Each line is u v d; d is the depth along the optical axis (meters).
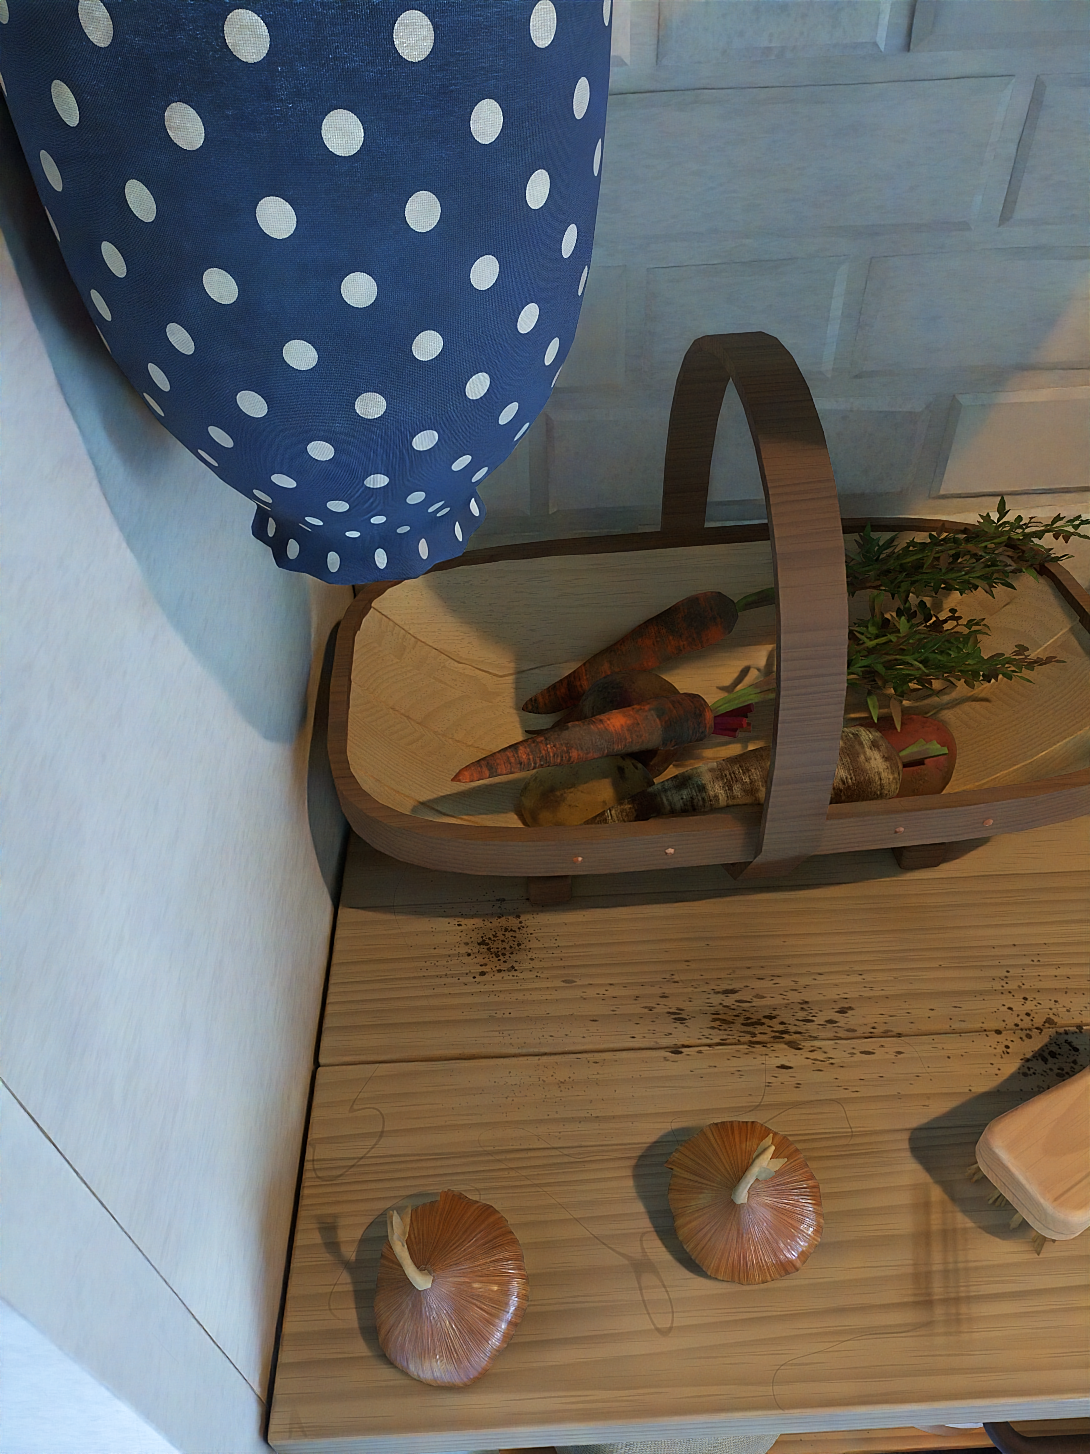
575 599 0.573
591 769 0.483
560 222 0.213
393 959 0.490
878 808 0.415
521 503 0.591
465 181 0.189
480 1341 0.344
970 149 0.471
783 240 0.500
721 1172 0.369
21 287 0.226
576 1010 0.466
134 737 0.276
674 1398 0.354
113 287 0.207
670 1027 0.459
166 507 0.310
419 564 0.283
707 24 0.435
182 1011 0.302
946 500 0.604
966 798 0.418
